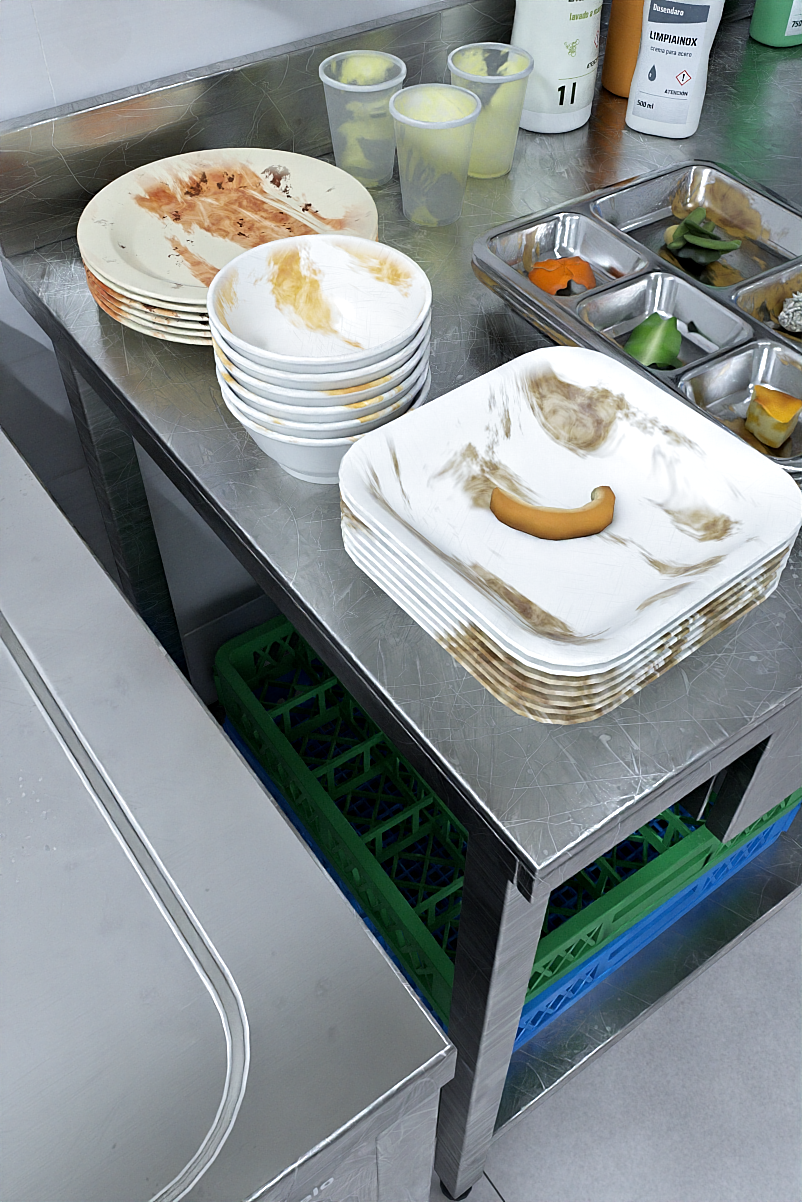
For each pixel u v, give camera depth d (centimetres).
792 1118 126.6
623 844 126.5
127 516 106.9
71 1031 47.9
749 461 58.5
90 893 52.3
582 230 83.6
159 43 86.8
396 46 97.4
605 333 77.4
